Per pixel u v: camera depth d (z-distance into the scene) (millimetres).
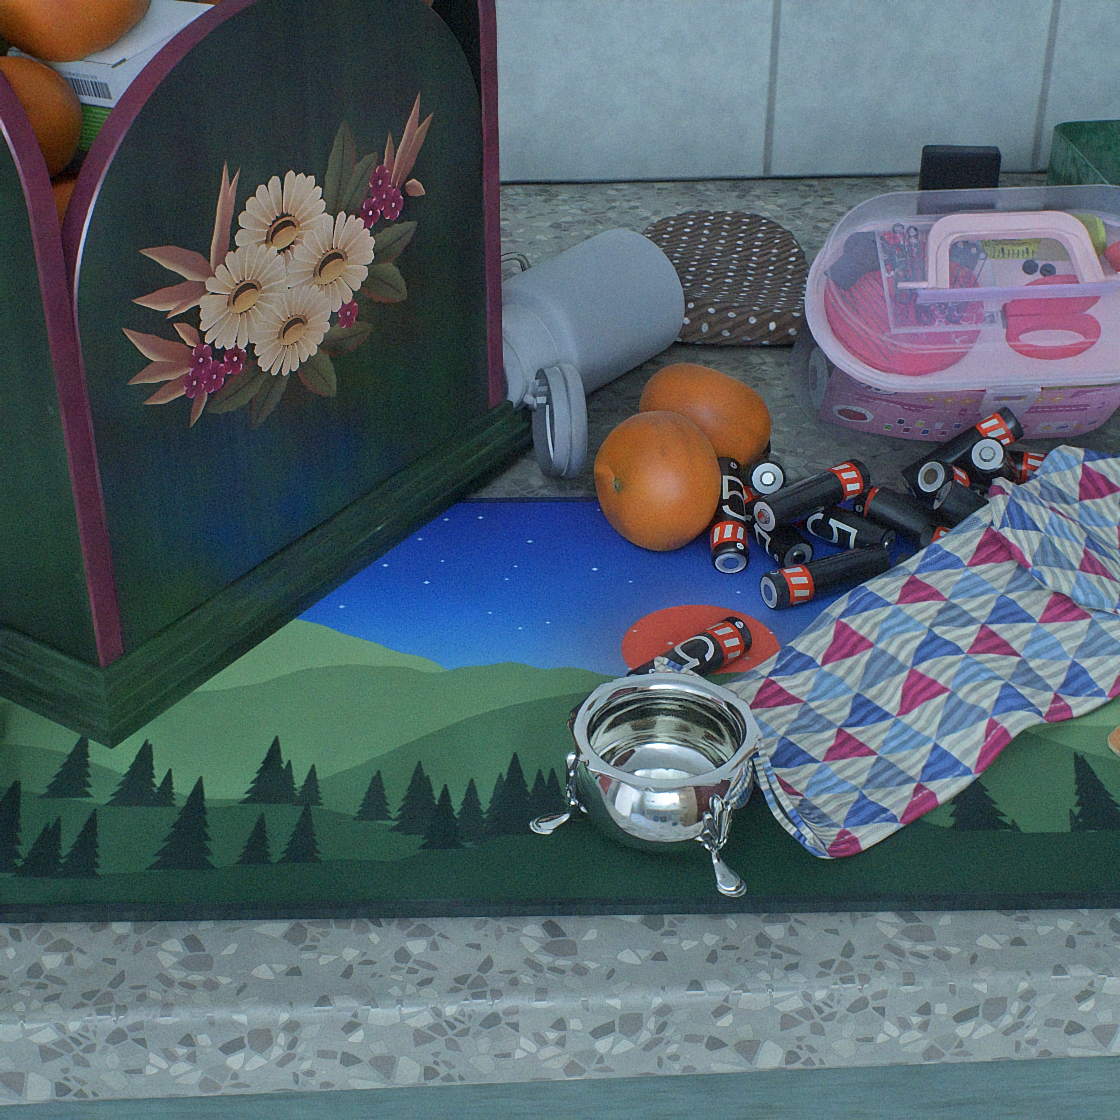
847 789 609
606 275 825
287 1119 629
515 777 622
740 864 586
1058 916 573
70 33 587
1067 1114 650
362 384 707
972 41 1035
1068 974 554
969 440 758
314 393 684
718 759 611
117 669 636
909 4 1022
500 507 764
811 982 551
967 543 692
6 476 614
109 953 560
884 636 660
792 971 554
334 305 676
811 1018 554
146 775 623
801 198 1047
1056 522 697
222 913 570
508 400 793
